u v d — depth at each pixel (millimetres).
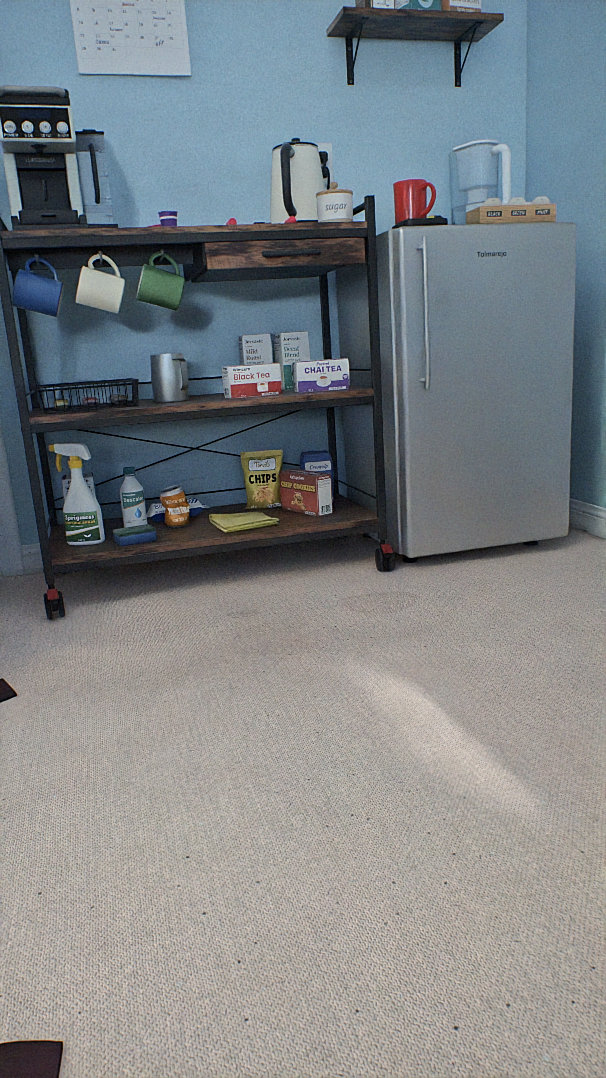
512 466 1957
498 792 995
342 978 720
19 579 2146
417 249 1756
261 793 1029
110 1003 709
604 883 820
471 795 993
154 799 1032
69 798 1048
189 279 2036
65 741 1207
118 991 722
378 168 2207
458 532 1960
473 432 1906
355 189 2204
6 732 1250
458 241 1782
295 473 2082
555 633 1506
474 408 1891
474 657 1419
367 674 1377
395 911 800
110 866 902
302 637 1574
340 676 1376
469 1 2090
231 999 705
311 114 2125
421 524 1927
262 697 1314
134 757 1145
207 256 1710
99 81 1971
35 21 1904
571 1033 648
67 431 2150
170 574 2095
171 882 867
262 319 2220
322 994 703
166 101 2023
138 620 1743
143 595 1925
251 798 1019
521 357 1893
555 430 1965
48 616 1766
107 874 888
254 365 1896
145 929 798
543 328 1890
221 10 2007
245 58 2048
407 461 1880
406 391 1836
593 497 2207
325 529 1940
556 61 2115
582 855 866
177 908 826
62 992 725
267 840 930
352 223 1780
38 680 1448
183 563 2197
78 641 1637
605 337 2066
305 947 760
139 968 748
